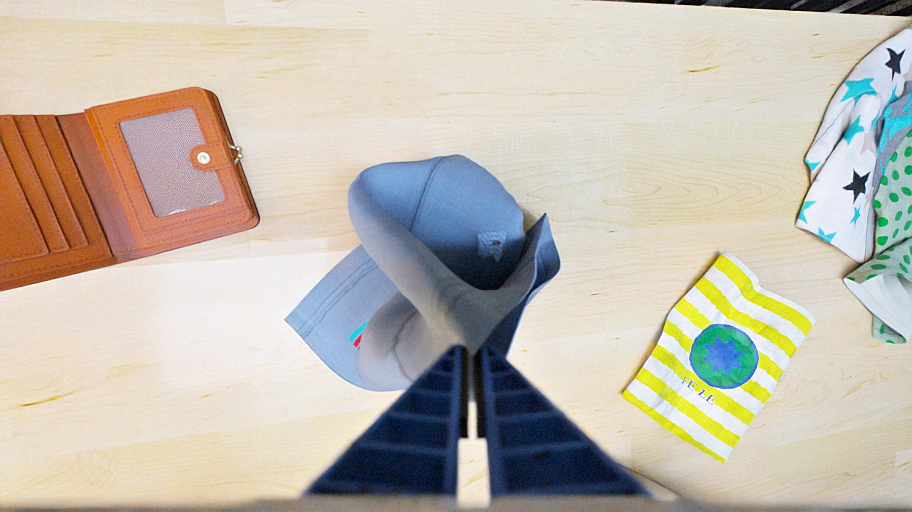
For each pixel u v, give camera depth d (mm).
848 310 445
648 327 395
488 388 81
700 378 403
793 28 394
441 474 60
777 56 394
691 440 405
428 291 117
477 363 96
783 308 398
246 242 313
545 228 348
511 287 155
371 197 237
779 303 400
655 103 372
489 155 345
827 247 430
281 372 328
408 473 62
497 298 131
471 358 90
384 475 62
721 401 397
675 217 389
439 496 51
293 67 307
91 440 305
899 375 472
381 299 334
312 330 327
